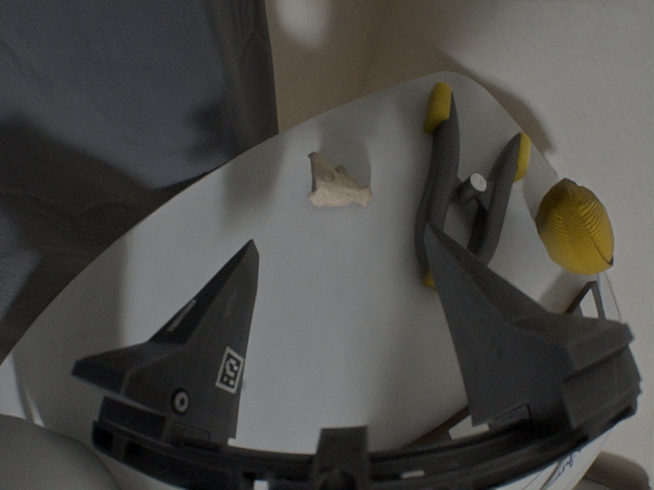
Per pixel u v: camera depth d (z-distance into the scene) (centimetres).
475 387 7.1
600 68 10.2
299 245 14.6
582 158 17.5
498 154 17.3
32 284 17.9
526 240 15.7
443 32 23.2
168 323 7.0
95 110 7.9
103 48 5.4
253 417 12.1
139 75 7.4
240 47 16.0
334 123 16.7
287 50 27.9
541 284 15.0
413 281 14.5
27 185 10.9
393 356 13.4
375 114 17.1
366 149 16.3
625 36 5.7
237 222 14.6
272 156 15.8
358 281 14.3
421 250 13.6
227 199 14.9
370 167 16.0
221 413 7.4
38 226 14.4
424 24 24.5
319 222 14.9
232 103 12.9
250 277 10.2
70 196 15.3
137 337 12.6
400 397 12.9
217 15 8.7
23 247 14.3
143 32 5.8
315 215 15.0
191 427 6.2
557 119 18.0
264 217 14.8
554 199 12.6
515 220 16.0
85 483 5.9
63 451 6.5
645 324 14.1
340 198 14.1
